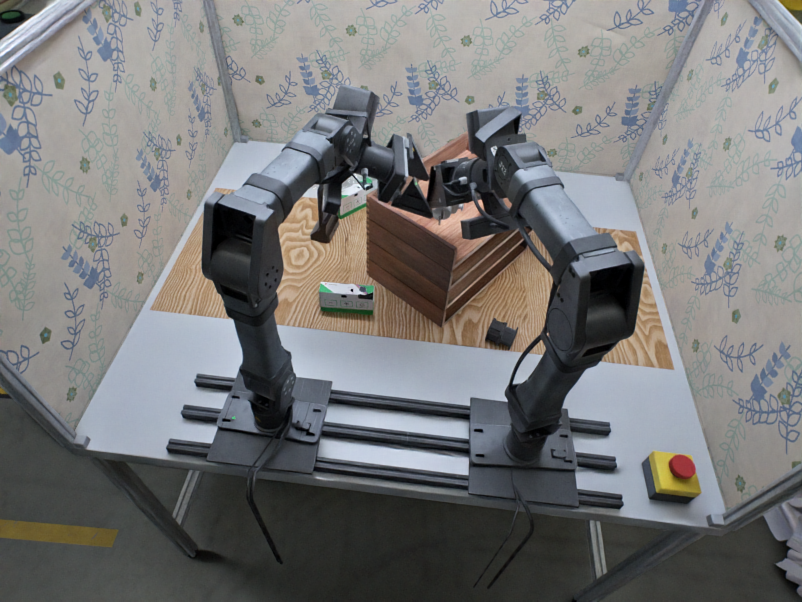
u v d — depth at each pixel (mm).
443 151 1181
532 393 791
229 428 933
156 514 1238
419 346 1111
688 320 1107
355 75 1387
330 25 1297
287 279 1217
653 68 1290
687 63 1241
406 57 1336
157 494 1642
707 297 1044
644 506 910
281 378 858
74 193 886
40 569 1493
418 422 996
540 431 882
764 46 949
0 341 762
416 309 1171
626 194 1483
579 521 1643
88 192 922
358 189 1338
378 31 1295
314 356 1083
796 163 832
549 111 1404
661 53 1261
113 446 940
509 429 955
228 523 1595
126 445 942
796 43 841
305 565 1528
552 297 677
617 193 1485
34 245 808
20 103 751
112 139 974
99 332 1000
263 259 643
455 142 1199
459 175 869
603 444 983
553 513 920
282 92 1447
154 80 1094
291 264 1249
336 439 967
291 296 1184
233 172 1473
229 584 1488
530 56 1300
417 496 930
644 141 1423
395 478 910
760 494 802
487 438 941
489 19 1246
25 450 1716
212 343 1094
